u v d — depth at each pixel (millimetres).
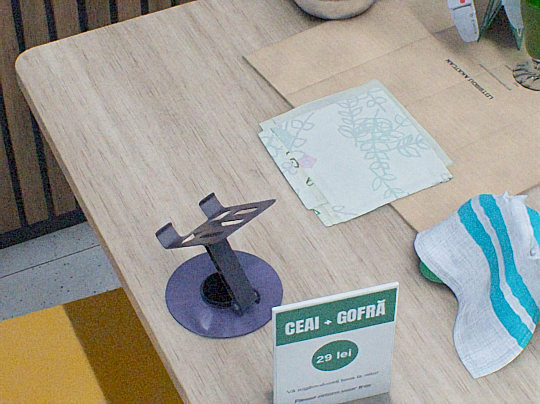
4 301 2243
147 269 1299
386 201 1352
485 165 1390
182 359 1221
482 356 1210
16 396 1550
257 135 1433
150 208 1358
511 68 1501
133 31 1563
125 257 1311
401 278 1287
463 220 1254
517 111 1449
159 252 1315
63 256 2314
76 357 1588
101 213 1354
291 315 1075
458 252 1253
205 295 1262
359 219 1343
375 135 1412
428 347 1227
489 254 1230
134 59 1526
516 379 1199
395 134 1412
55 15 2032
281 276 1291
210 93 1482
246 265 1298
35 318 1622
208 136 1432
